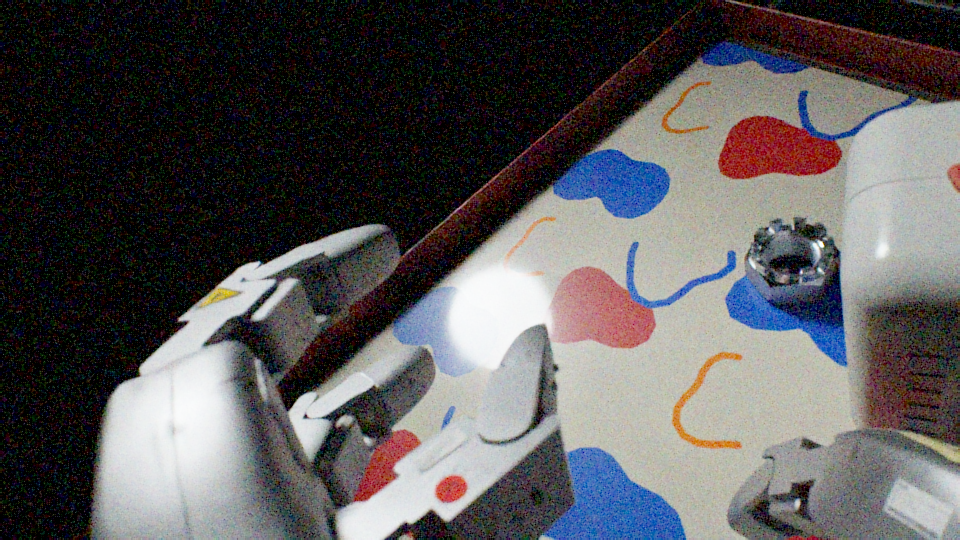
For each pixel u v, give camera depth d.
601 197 0.454
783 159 0.405
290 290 0.166
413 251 0.464
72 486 1.747
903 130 0.194
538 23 2.189
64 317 2.375
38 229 3.041
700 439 0.320
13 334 2.472
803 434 0.301
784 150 0.409
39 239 2.957
